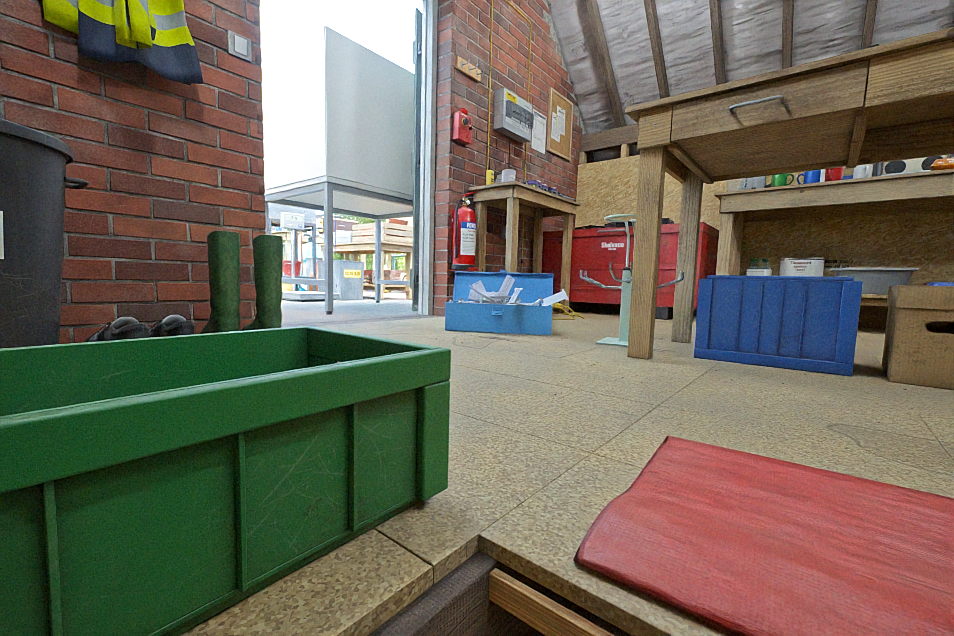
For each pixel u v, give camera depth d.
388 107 2.888
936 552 0.397
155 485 0.262
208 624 0.295
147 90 1.477
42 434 0.213
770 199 2.576
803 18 2.767
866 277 2.420
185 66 1.498
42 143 0.946
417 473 0.439
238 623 0.297
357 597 0.323
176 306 1.592
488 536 0.403
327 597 0.322
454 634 0.351
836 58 1.016
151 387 0.465
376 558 0.368
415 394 0.431
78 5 1.281
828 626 0.285
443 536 0.401
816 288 1.234
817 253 2.910
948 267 2.536
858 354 1.607
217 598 0.296
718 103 1.186
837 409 0.863
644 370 1.198
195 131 1.594
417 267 2.909
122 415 0.237
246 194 1.749
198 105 1.594
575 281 3.354
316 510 0.352
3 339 0.922
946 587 0.343
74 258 1.372
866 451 0.644
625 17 3.203
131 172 1.464
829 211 2.823
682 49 3.194
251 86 1.732
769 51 2.972
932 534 0.426
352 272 4.287
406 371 0.403
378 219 3.941
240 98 1.705
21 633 0.222
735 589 0.316
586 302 3.629
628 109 1.328
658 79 3.338
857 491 0.512
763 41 2.942
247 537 0.309
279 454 0.323
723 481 0.525
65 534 0.231
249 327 1.531
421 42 2.785
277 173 2.935
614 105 3.652
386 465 0.408
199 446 0.279
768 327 1.307
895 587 0.317
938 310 1.070
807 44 2.855
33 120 1.278
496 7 2.882
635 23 3.204
